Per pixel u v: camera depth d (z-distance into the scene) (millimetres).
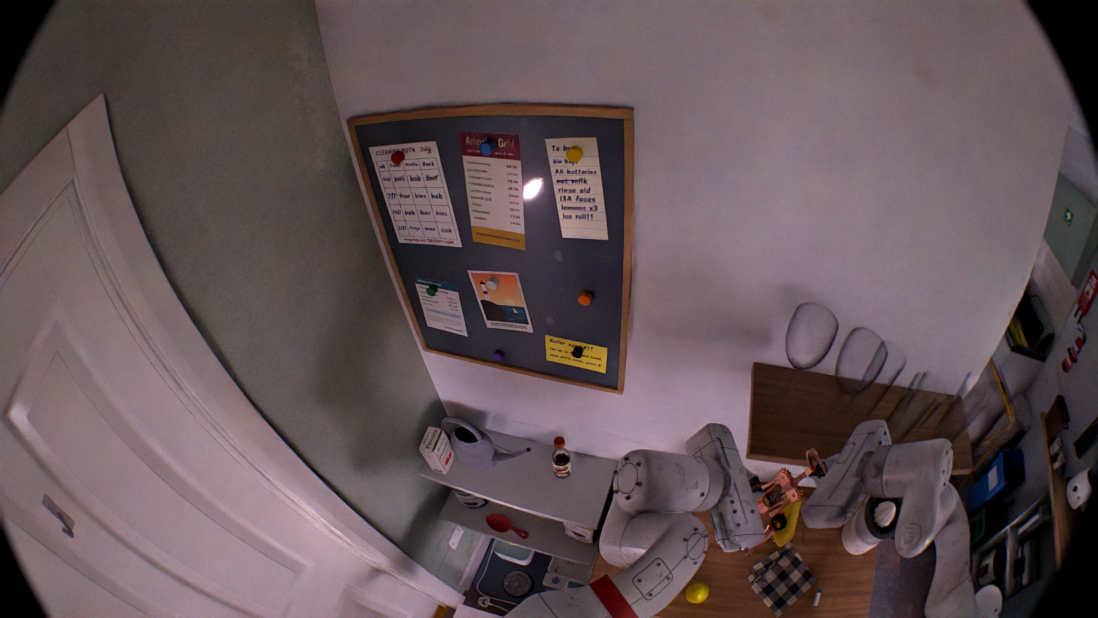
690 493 469
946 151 346
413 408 1116
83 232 271
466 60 551
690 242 641
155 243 387
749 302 672
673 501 462
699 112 500
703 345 772
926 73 292
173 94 340
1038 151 185
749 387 802
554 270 761
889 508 684
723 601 792
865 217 488
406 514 1133
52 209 195
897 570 1241
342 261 785
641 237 667
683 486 464
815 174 487
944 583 229
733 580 827
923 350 570
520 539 1251
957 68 245
